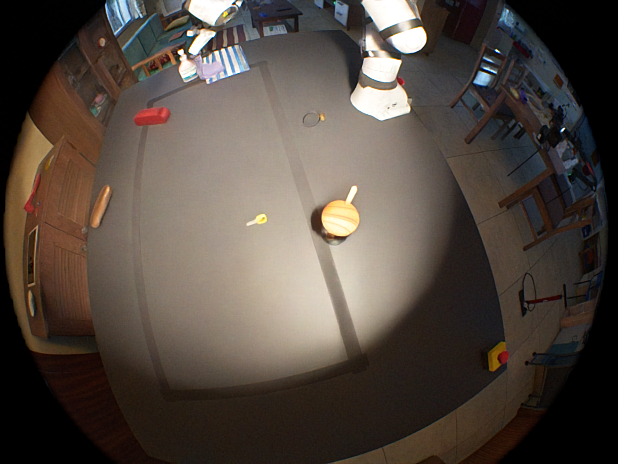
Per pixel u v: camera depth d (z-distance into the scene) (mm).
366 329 498
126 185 612
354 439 402
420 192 605
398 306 513
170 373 449
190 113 698
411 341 486
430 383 446
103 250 544
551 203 1016
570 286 1204
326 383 458
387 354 478
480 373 439
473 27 2036
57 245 513
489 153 1644
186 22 1771
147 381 433
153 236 561
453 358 464
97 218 541
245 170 619
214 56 795
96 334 458
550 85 1201
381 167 626
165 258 543
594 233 976
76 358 562
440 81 1945
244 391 447
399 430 404
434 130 1678
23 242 378
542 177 922
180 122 686
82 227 712
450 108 1795
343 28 2265
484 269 536
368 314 509
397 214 584
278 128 665
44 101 323
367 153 640
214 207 586
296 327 500
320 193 599
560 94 1045
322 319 506
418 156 643
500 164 1613
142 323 486
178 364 459
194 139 658
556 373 525
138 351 459
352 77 755
